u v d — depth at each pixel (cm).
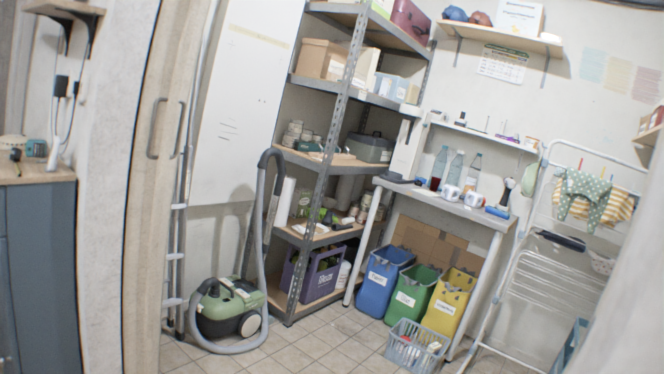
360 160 222.1
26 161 82.9
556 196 148.5
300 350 183.5
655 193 29.7
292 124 197.6
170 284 159.7
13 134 89.7
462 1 221.0
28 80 95.5
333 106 237.0
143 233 101.4
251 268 225.4
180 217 154.7
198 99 155.4
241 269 218.1
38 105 101.2
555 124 197.2
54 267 85.9
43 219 80.0
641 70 163.8
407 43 201.5
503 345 220.7
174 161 106.6
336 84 172.2
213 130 161.4
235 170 180.6
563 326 199.6
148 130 92.7
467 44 222.9
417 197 202.3
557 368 122.3
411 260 239.1
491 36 199.6
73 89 81.5
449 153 235.1
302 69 188.5
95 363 99.8
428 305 210.3
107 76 79.1
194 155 158.8
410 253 247.3
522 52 203.5
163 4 82.7
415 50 235.0
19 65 90.8
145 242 102.7
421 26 214.2
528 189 169.4
